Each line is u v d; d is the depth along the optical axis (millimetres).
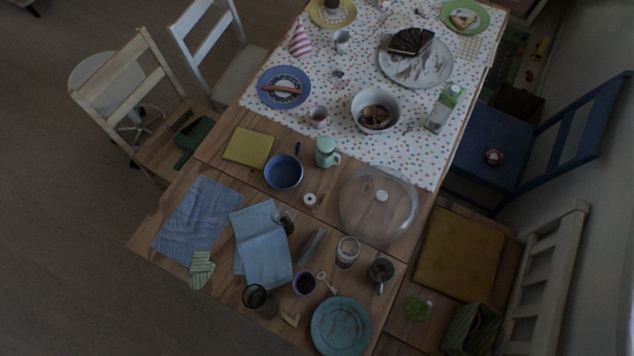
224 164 1381
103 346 1807
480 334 1313
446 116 1321
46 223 2062
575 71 1958
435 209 1603
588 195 1275
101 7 2749
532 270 1411
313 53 1602
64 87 2447
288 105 1479
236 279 1211
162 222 1288
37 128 2315
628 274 909
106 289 1918
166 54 2565
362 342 1110
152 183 2166
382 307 1178
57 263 1971
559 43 2490
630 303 875
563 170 1388
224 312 1878
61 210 2094
